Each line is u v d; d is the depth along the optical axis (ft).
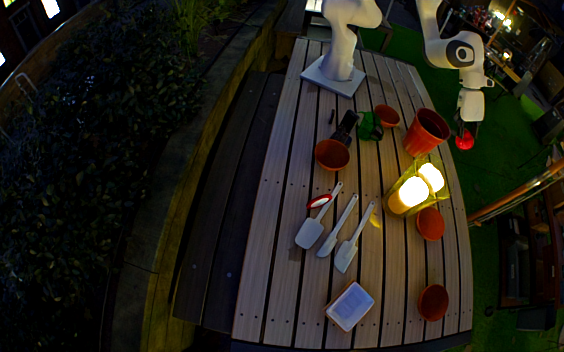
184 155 2.589
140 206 2.206
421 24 1.558
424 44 1.690
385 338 1.535
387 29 4.853
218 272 2.593
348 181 2.275
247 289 1.688
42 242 0.792
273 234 1.943
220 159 3.392
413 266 1.882
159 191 2.326
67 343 0.852
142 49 2.238
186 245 2.947
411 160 2.512
